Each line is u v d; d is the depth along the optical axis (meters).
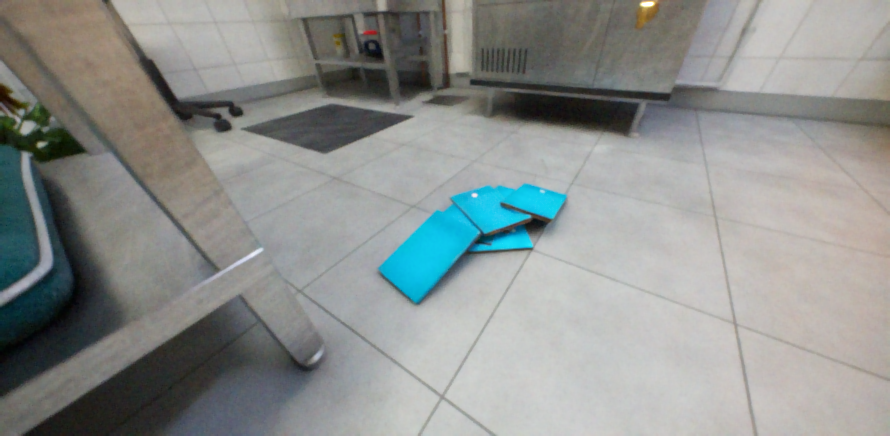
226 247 0.219
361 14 1.161
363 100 1.579
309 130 1.145
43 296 0.178
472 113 1.273
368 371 0.344
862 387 0.309
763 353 0.343
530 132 1.033
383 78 2.086
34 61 0.133
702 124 1.031
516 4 0.892
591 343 0.362
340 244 0.546
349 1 1.173
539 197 0.593
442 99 1.508
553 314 0.399
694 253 0.488
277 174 0.819
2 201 0.235
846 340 0.352
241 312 0.423
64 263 0.212
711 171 0.731
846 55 0.919
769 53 1.006
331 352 0.366
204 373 0.349
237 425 0.302
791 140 0.878
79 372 0.170
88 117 0.145
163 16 1.303
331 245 0.544
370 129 1.124
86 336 0.177
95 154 0.449
